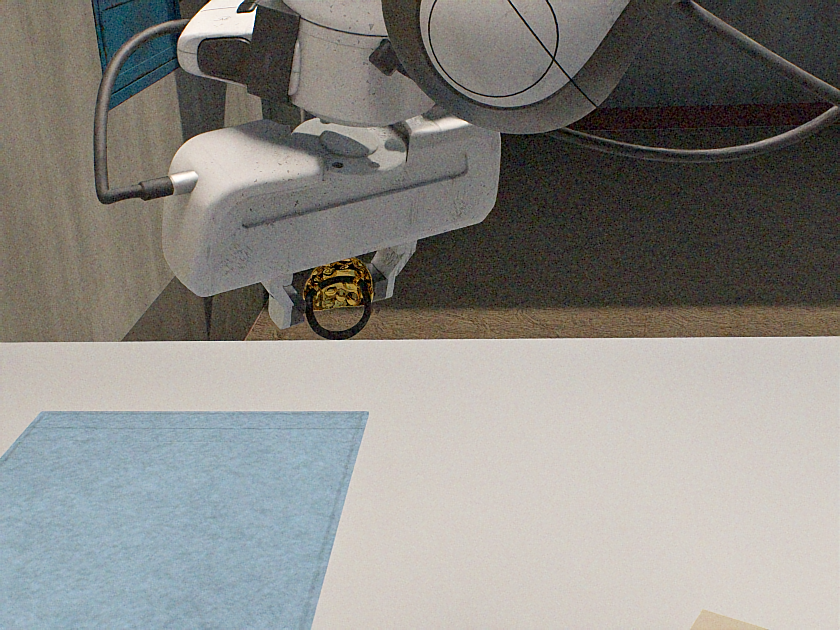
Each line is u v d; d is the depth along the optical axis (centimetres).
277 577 95.2
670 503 103.6
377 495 107.3
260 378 133.1
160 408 126.8
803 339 136.4
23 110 210.9
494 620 88.9
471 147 63.0
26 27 212.4
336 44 52.0
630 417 119.7
